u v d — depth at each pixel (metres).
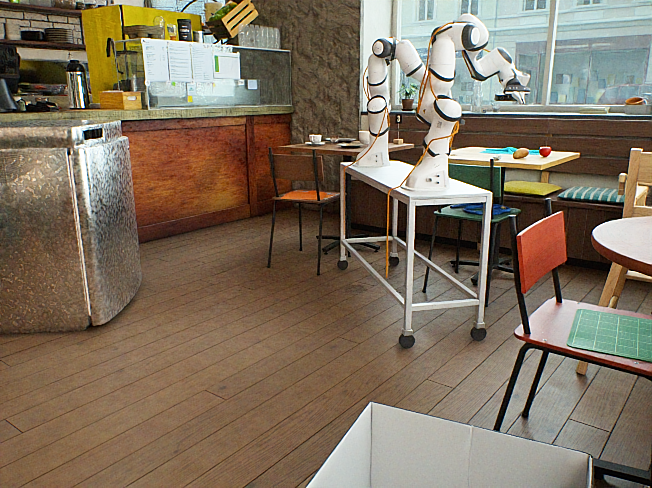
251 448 1.804
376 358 2.411
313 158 3.364
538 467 1.237
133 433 1.890
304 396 2.112
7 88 3.540
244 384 2.202
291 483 1.642
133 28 4.056
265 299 3.112
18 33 5.857
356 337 2.619
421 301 3.068
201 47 4.439
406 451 1.375
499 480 1.285
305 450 1.793
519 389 2.154
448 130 2.397
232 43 5.700
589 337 1.514
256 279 3.449
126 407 2.047
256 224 4.911
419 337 2.616
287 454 1.775
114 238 2.776
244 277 3.490
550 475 1.229
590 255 3.567
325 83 5.084
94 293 2.642
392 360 2.392
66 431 1.905
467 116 4.352
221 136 4.787
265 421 1.953
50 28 6.081
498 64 2.676
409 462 1.379
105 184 2.672
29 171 2.470
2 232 2.531
